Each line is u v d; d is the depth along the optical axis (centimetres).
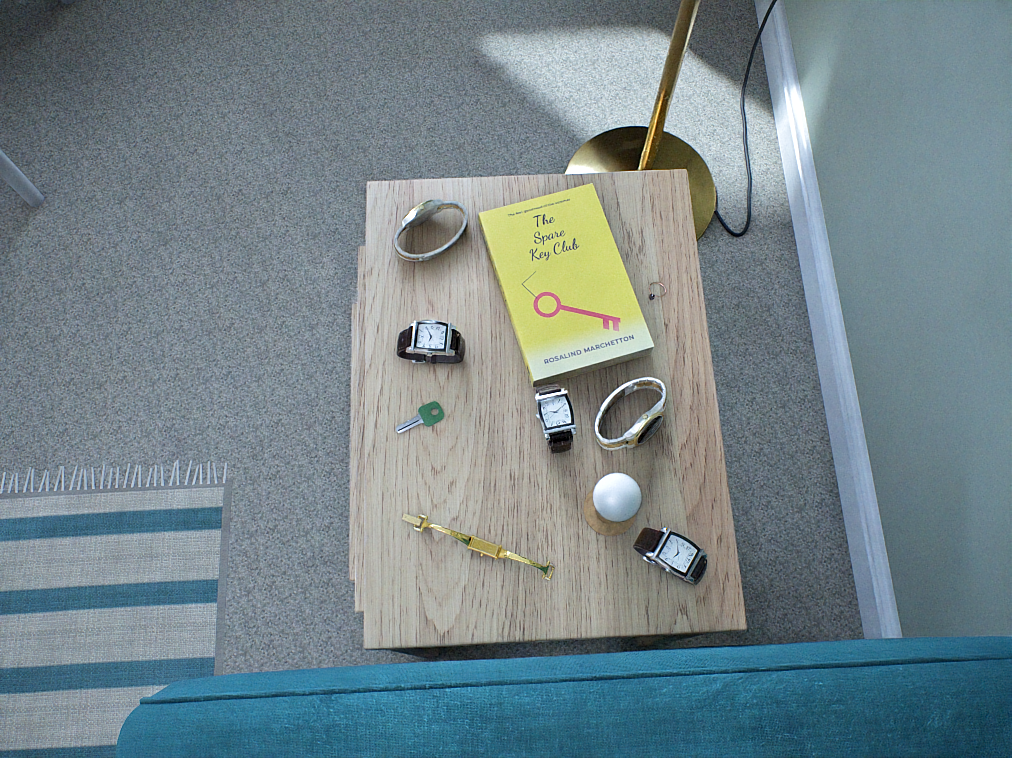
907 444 116.7
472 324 91.8
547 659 75.1
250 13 166.3
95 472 137.2
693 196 151.7
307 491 136.4
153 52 163.2
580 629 81.8
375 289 93.0
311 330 145.2
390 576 83.3
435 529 83.3
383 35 164.8
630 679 71.3
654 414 84.7
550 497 85.8
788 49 152.9
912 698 69.7
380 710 69.5
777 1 156.5
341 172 155.1
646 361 90.5
